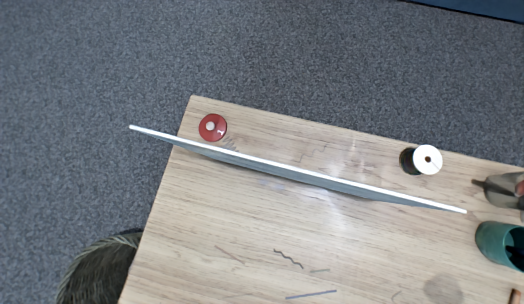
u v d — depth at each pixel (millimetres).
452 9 1278
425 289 511
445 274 517
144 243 532
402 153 579
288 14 1270
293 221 543
